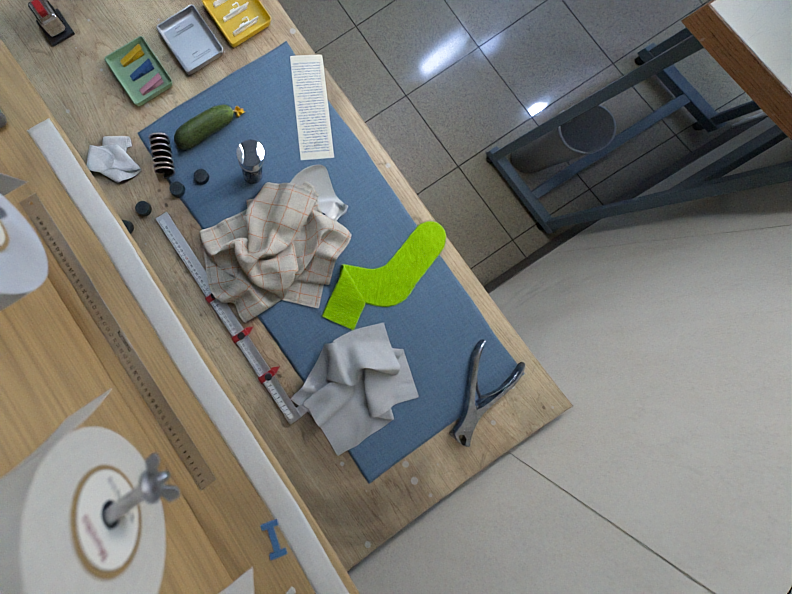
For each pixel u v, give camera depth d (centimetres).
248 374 65.1
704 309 72.8
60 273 48.5
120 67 69.7
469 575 52.6
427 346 65.8
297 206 63.4
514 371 65.2
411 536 63.0
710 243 90.9
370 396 63.0
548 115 154.2
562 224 138.6
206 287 65.7
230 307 66.2
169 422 46.8
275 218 63.7
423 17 157.7
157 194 67.9
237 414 47.0
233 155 68.7
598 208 124.7
